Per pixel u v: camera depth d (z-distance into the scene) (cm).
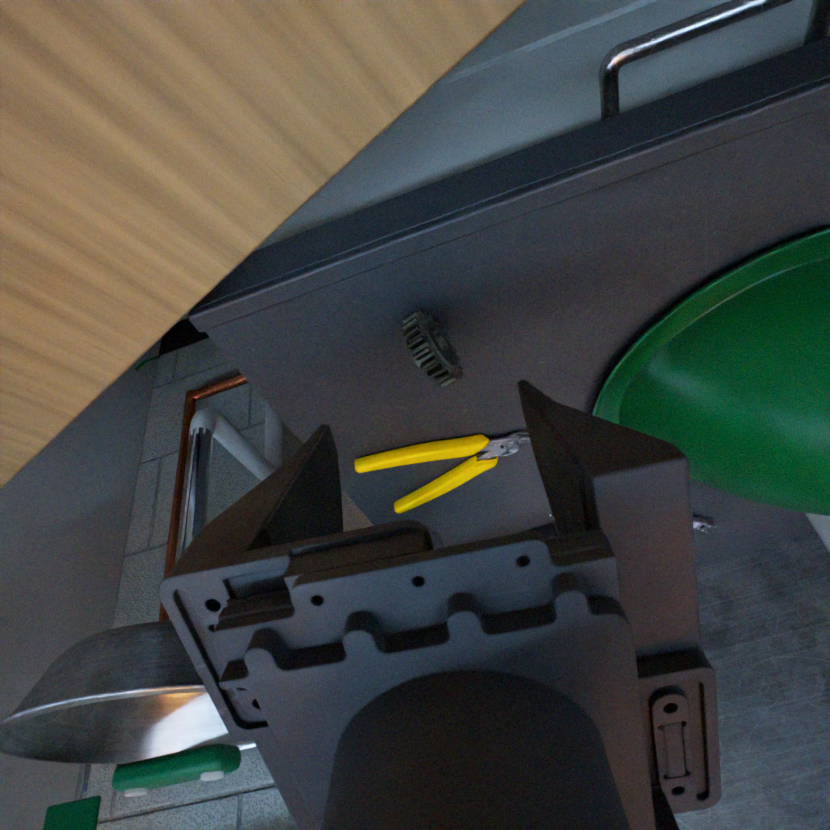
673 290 32.7
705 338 33.5
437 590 10.7
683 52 35.5
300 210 38.5
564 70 38.6
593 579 10.6
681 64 34.9
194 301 25.9
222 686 11.0
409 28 18.7
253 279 28.2
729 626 66.0
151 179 21.3
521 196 25.7
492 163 27.7
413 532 11.8
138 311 25.8
